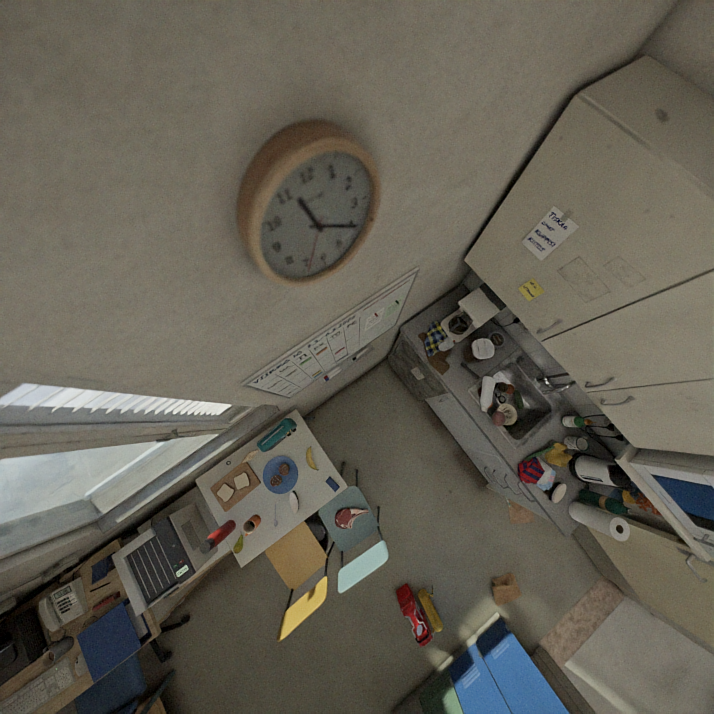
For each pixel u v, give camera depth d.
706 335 0.565
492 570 1.998
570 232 0.688
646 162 0.491
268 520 1.447
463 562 2.013
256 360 0.715
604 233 0.623
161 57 0.174
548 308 0.895
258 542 1.417
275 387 1.005
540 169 0.658
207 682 1.803
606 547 1.732
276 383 0.970
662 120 0.499
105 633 1.240
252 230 0.302
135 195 0.233
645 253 0.576
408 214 0.563
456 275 1.384
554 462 1.349
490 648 1.683
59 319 0.282
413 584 1.974
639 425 0.847
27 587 1.248
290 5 0.190
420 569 2.001
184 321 0.413
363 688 1.799
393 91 0.301
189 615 1.912
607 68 0.544
